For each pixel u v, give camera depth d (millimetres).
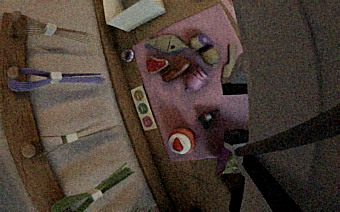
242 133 101
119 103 432
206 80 339
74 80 275
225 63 334
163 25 392
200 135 392
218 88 352
